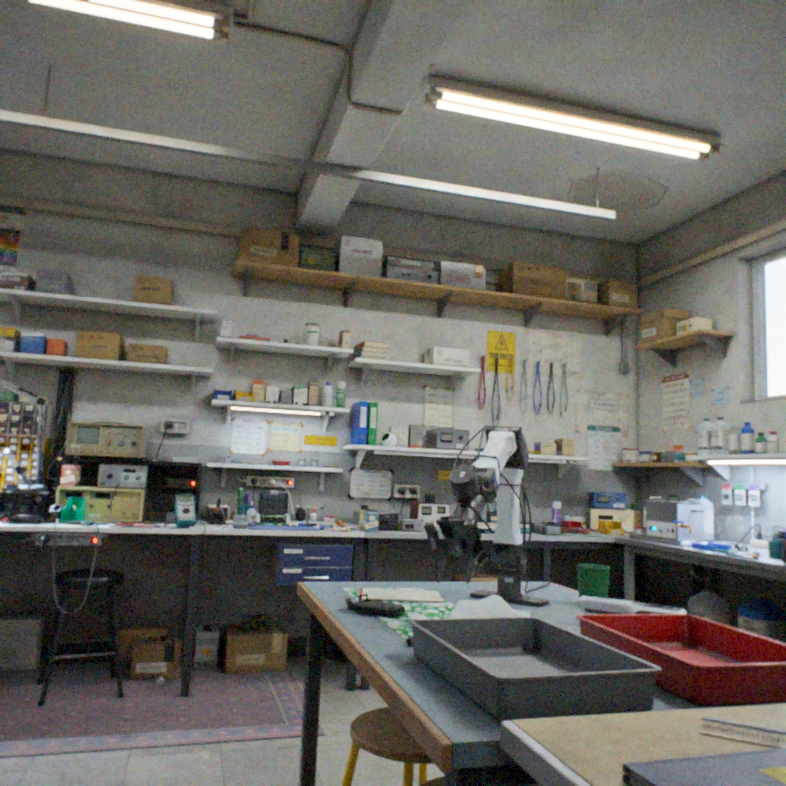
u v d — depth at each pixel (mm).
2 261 3803
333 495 4175
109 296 3939
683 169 3762
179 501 3440
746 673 1007
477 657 1203
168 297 3821
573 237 4831
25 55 2963
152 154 3854
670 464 4120
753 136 3380
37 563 3697
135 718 2915
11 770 2389
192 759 2542
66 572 3301
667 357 4466
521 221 4615
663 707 981
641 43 2707
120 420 3886
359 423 4035
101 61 2983
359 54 2664
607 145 3364
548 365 4671
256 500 4047
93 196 3972
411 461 4333
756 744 744
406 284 4152
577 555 4583
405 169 3907
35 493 3302
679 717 821
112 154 3876
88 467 3815
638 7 2504
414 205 4421
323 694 3352
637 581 4604
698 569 4051
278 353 4173
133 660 3431
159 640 3546
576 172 3853
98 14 2568
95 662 3724
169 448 3943
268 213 4246
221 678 3521
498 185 4067
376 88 2670
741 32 2617
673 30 2622
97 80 3133
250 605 3976
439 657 1082
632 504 4612
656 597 4487
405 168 3895
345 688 3460
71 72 3077
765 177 3816
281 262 3951
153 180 4075
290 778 2420
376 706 3210
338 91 3085
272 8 2594
